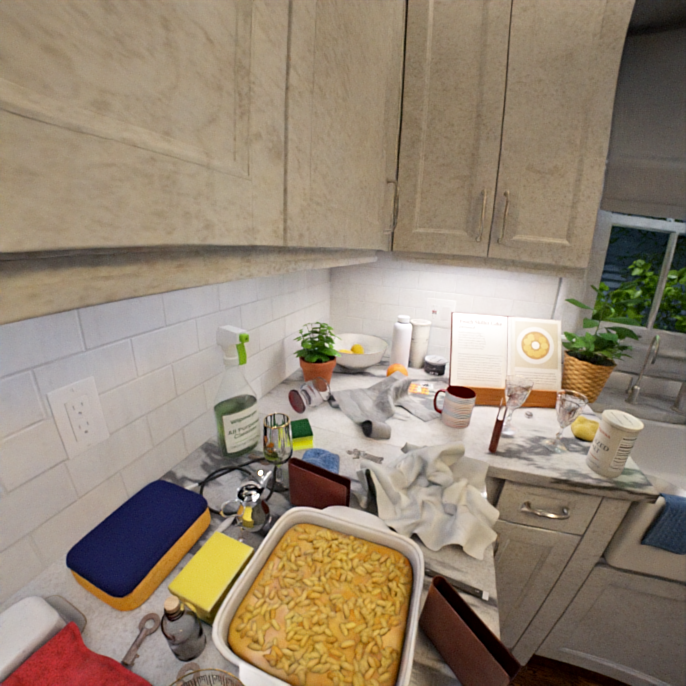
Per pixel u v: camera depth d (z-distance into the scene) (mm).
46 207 109
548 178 707
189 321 589
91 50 114
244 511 435
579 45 587
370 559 390
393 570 373
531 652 817
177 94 165
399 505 508
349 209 508
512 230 767
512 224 763
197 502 452
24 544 325
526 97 658
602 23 555
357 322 1334
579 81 612
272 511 507
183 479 560
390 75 624
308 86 299
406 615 320
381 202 717
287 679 252
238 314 740
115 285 164
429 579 398
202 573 350
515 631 809
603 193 851
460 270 1134
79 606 315
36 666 232
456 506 476
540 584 728
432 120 754
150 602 337
